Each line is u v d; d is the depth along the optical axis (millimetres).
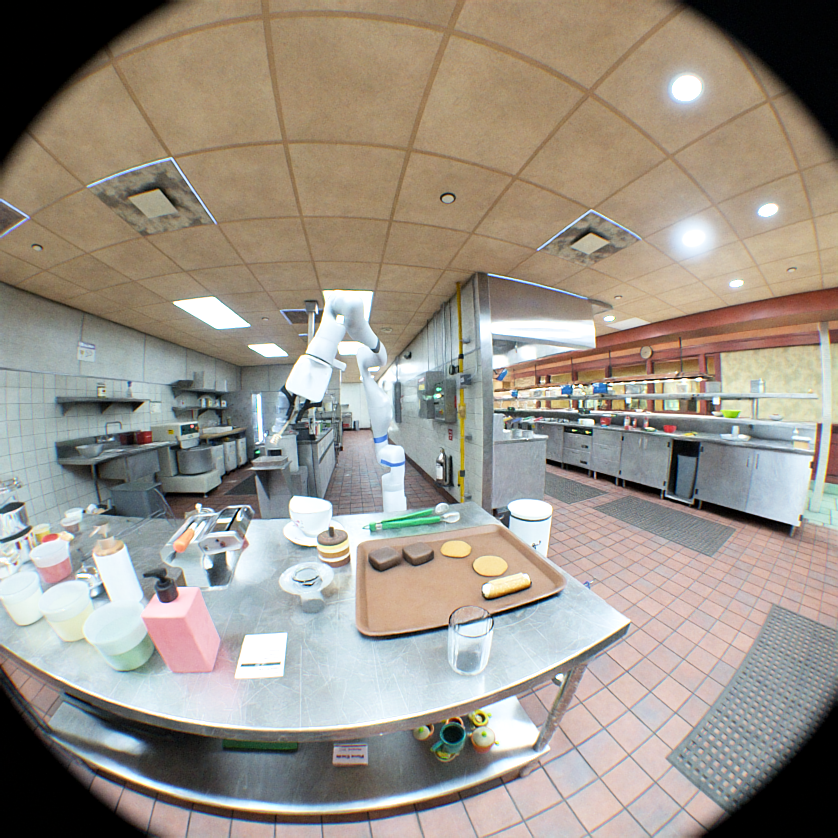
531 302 2464
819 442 1568
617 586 1423
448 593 501
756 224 746
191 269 1625
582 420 4262
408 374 5578
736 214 774
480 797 386
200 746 318
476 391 2487
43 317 1009
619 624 343
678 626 924
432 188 1206
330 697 254
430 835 257
